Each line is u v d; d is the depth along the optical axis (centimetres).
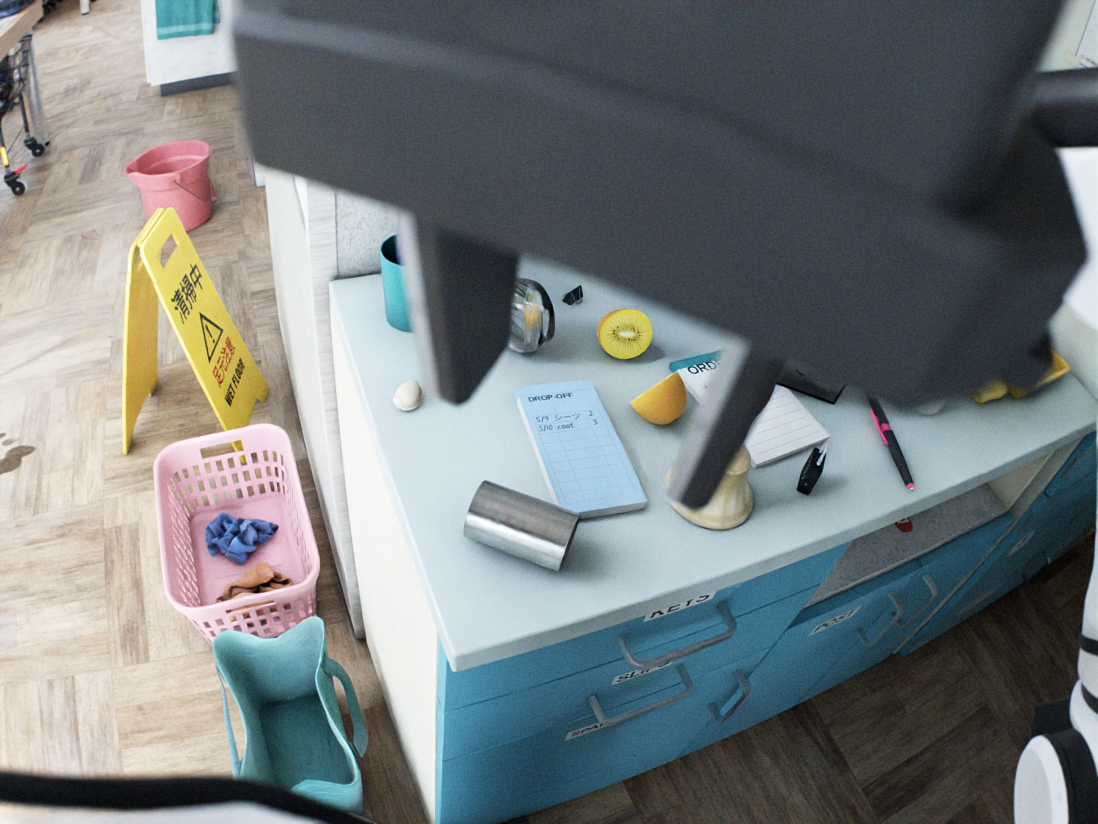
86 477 157.1
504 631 52.5
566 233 7.8
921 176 5.6
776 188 6.2
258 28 7.3
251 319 203.7
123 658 128.1
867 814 122.6
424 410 66.9
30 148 266.9
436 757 78.5
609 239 7.6
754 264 7.0
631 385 72.6
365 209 75.6
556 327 77.5
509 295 14.1
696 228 7.0
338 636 140.3
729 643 79.9
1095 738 23.3
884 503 65.6
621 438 67.4
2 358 181.1
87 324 195.2
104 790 8.8
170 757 116.2
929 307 6.3
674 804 123.4
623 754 102.1
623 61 6.2
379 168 8.3
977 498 104.7
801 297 7.0
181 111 311.4
